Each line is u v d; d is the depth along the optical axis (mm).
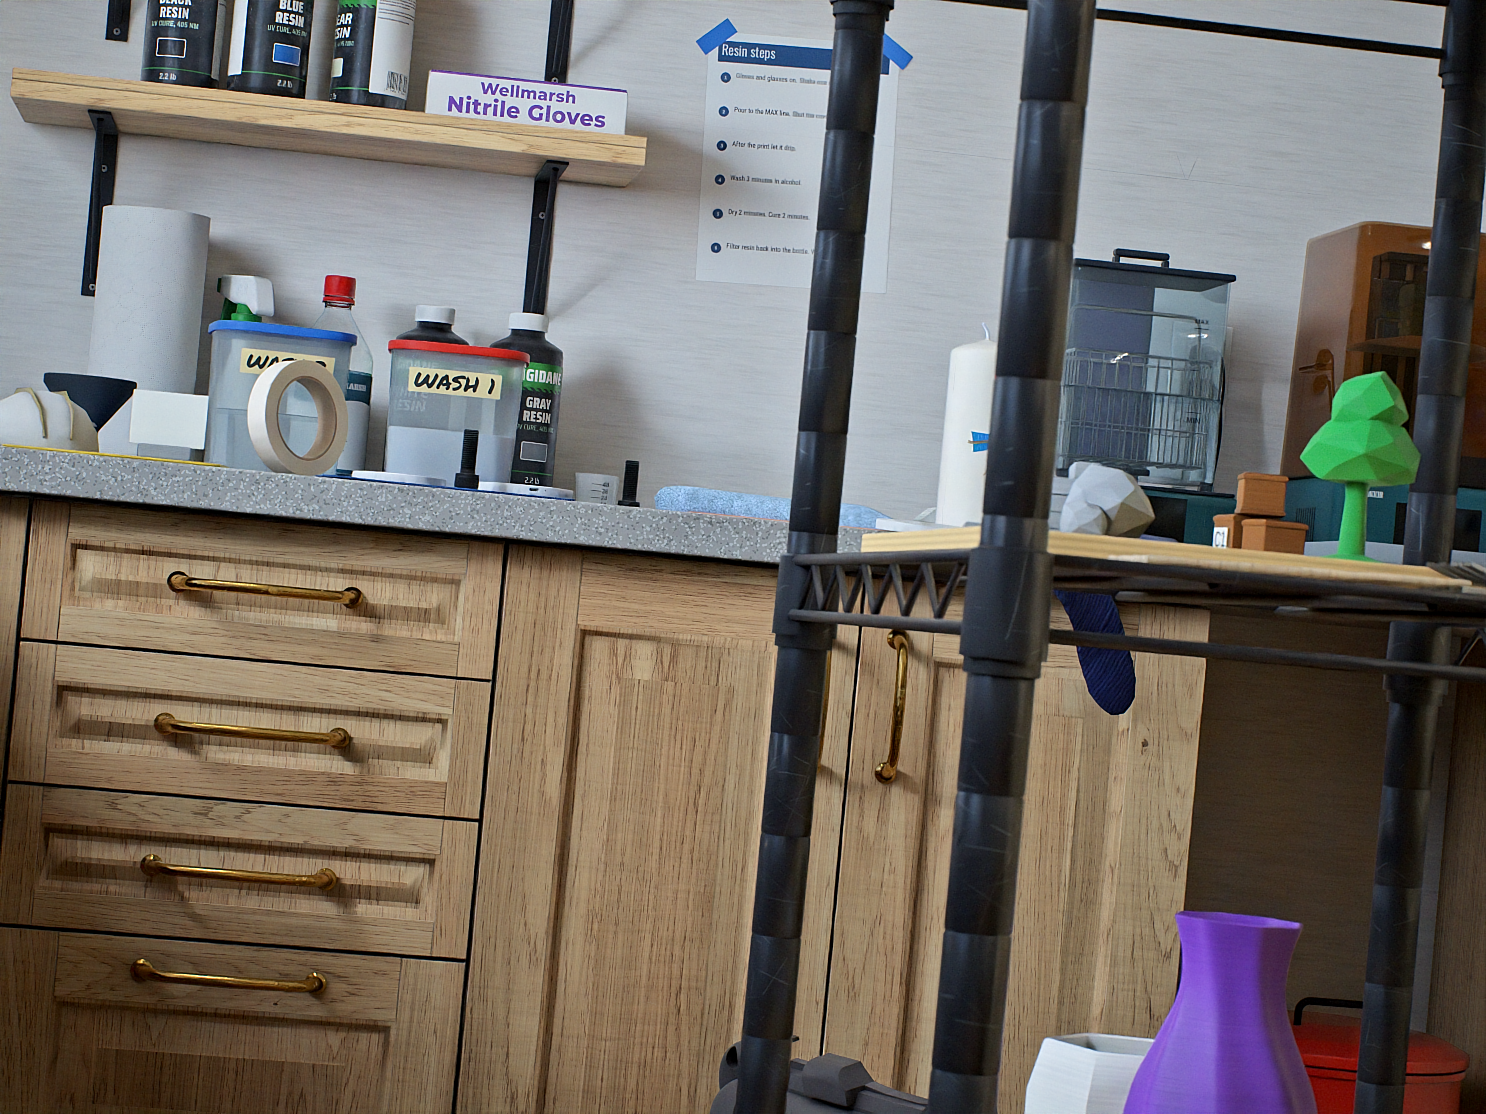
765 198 3806
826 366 1679
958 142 3837
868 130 1685
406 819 3178
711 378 3798
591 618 3202
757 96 3806
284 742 3166
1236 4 3881
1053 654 3262
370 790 3173
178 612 3152
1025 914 3258
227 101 3530
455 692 3185
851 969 3234
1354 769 3897
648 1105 3209
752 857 3230
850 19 1684
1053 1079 1582
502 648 3190
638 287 3788
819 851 3230
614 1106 3204
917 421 3830
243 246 3729
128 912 3143
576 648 3201
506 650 3191
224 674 3156
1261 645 3883
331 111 3544
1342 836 3895
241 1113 3158
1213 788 3875
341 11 3644
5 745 3129
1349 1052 3407
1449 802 3883
